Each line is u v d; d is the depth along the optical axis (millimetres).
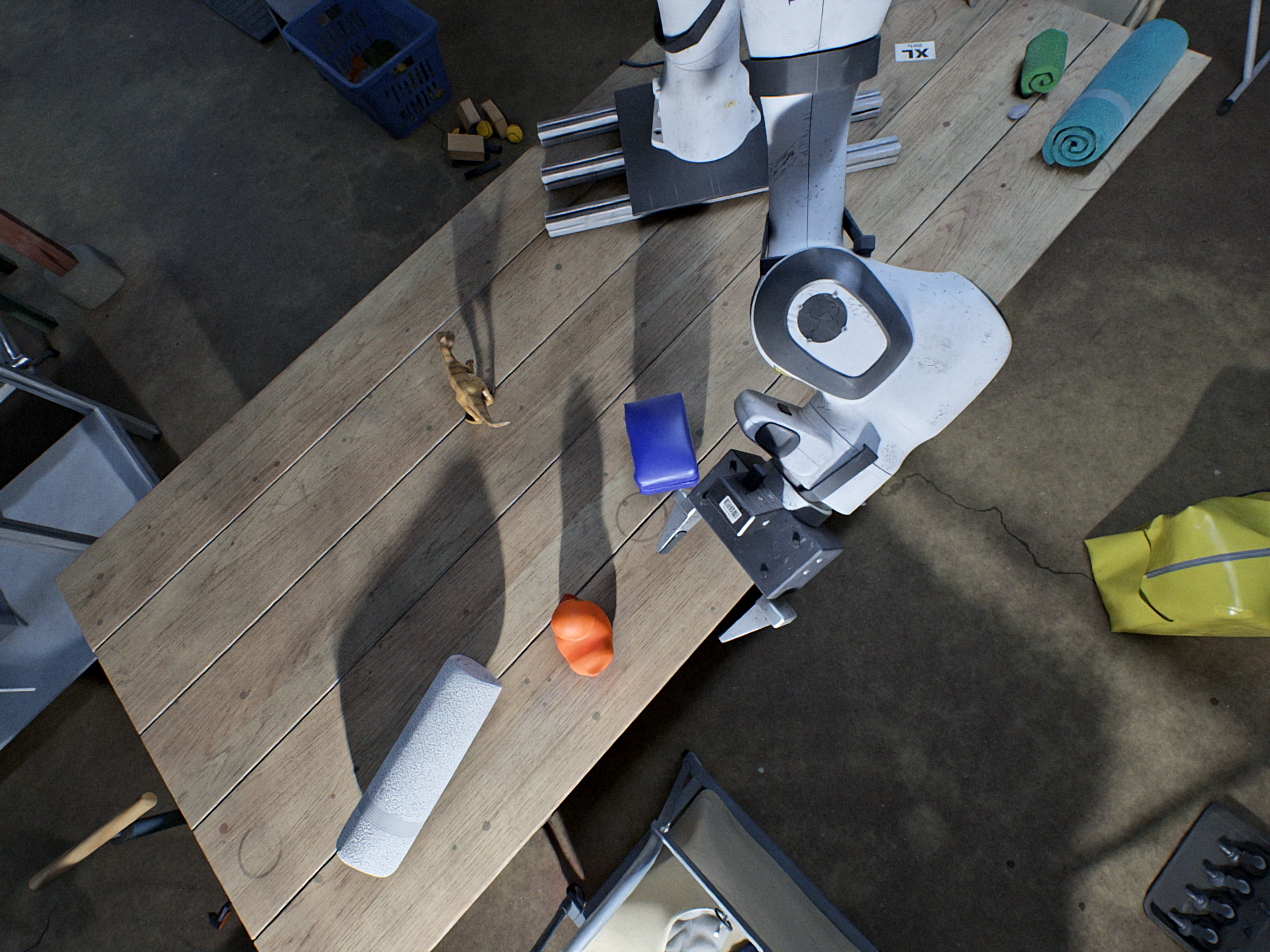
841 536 1533
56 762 1668
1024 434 1546
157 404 2058
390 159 2290
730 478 411
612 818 1397
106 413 1802
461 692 663
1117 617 1317
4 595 1610
